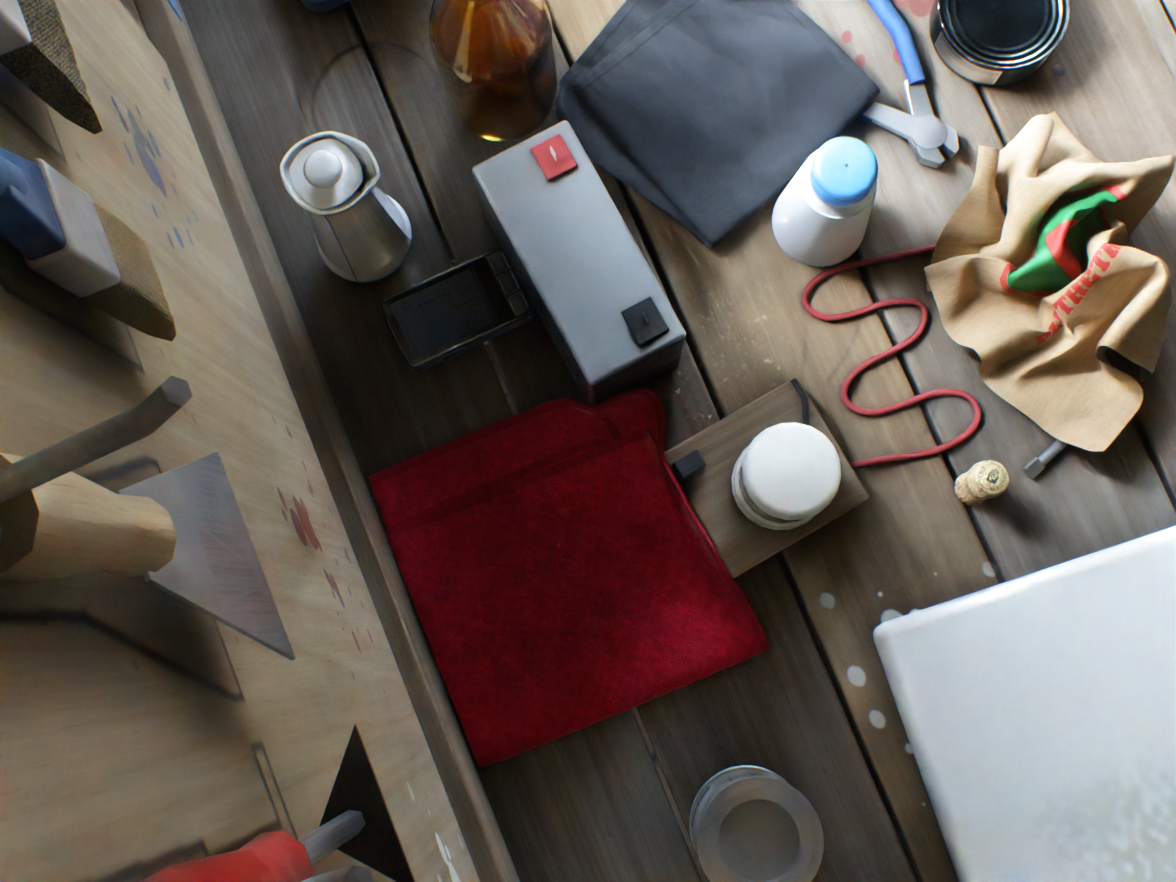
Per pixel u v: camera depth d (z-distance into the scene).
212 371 0.593
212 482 0.422
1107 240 0.830
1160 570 0.847
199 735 0.381
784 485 0.786
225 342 0.648
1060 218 0.836
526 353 0.893
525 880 0.847
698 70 0.913
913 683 0.839
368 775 0.428
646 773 0.856
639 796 0.854
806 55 0.901
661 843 0.850
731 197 0.898
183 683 0.385
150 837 0.317
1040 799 0.829
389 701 0.696
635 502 0.871
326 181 0.760
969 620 0.844
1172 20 1.851
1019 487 0.879
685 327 0.898
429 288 0.876
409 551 0.865
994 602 0.845
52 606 0.315
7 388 0.342
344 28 0.925
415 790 0.669
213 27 0.925
